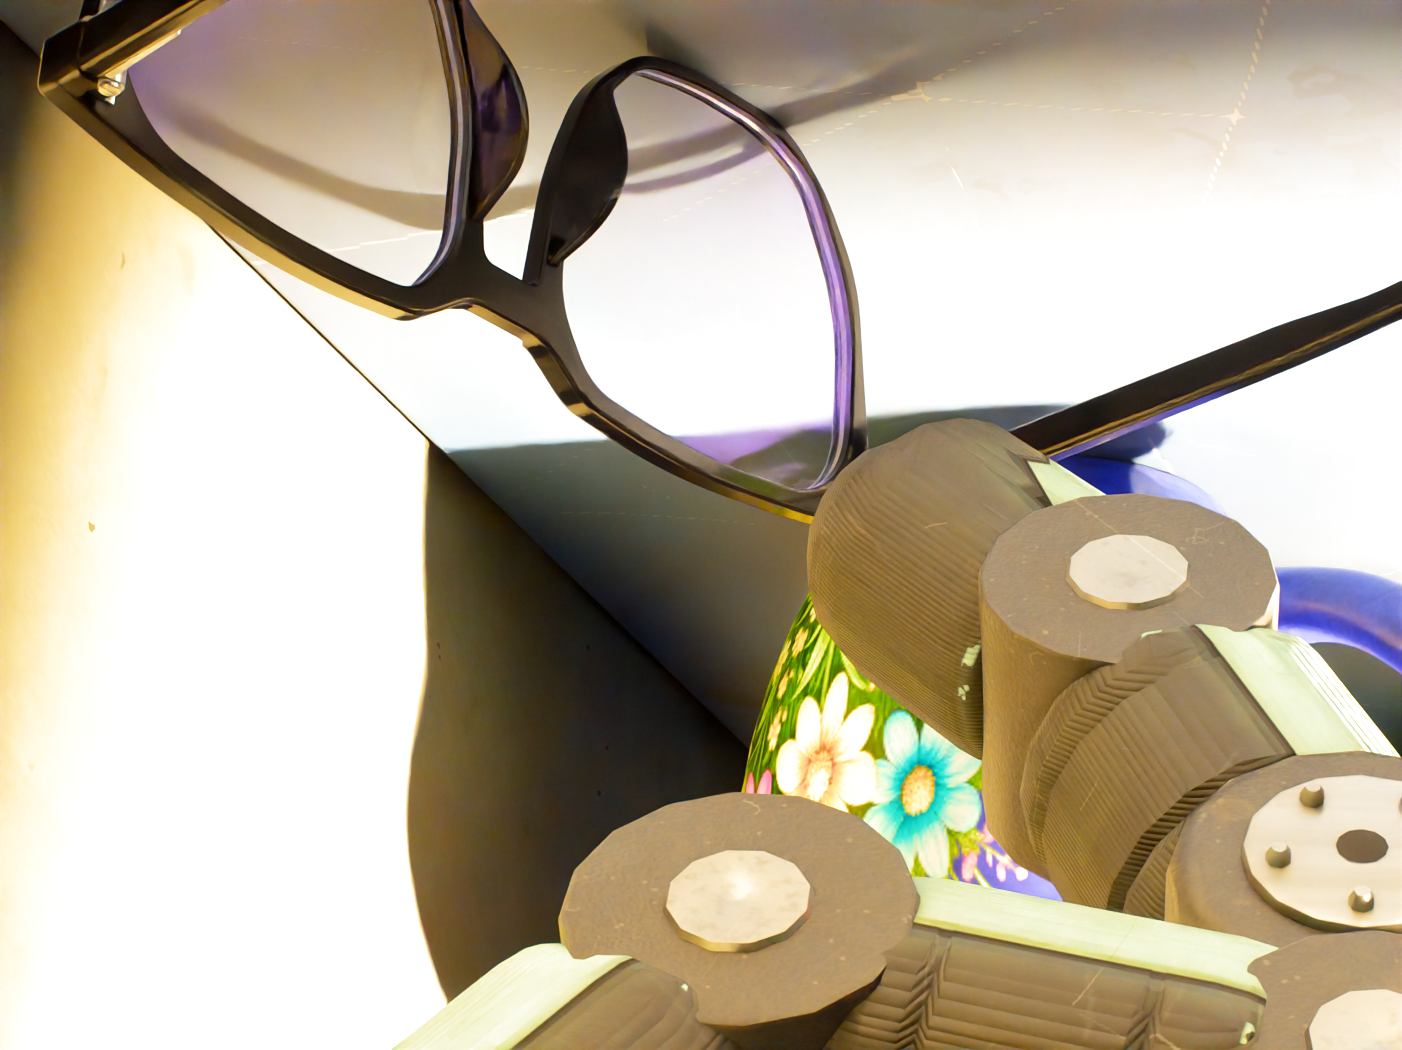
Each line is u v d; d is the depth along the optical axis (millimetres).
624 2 383
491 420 502
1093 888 239
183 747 429
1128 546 258
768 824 209
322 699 471
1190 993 193
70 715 401
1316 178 415
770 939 199
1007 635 251
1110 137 408
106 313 418
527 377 486
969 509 266
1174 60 389
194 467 439
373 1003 479
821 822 209
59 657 400
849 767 476
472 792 521
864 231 436
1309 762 230
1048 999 194
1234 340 462
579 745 569
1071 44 387
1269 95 396
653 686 608
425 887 500
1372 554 536
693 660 602
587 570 561
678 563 555
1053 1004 194
